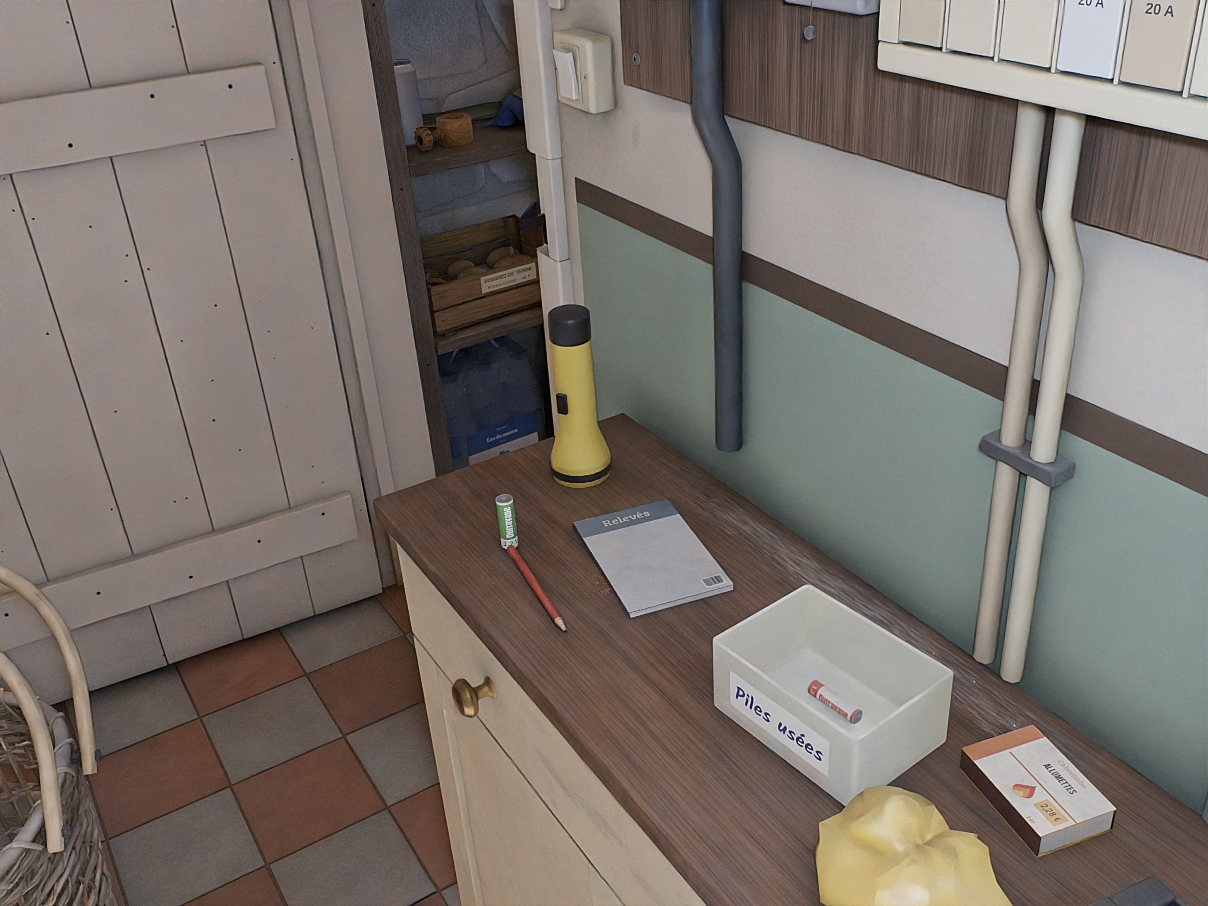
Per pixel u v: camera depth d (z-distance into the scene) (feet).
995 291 2.454
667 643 2.908
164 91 5.862
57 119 5.692
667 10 3.031
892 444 2.890
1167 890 2.074
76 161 5.809
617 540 3.278
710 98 2.905
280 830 6.152
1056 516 2.500
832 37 2.546
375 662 7.289
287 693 7.086
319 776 6.471
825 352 3.004
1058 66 1.820
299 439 7.081
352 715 6.883
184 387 6.611
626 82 3.303
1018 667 2.687
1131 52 1.709
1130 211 2.051
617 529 3.326
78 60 5.687
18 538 6.530
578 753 2.679
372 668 7.241
